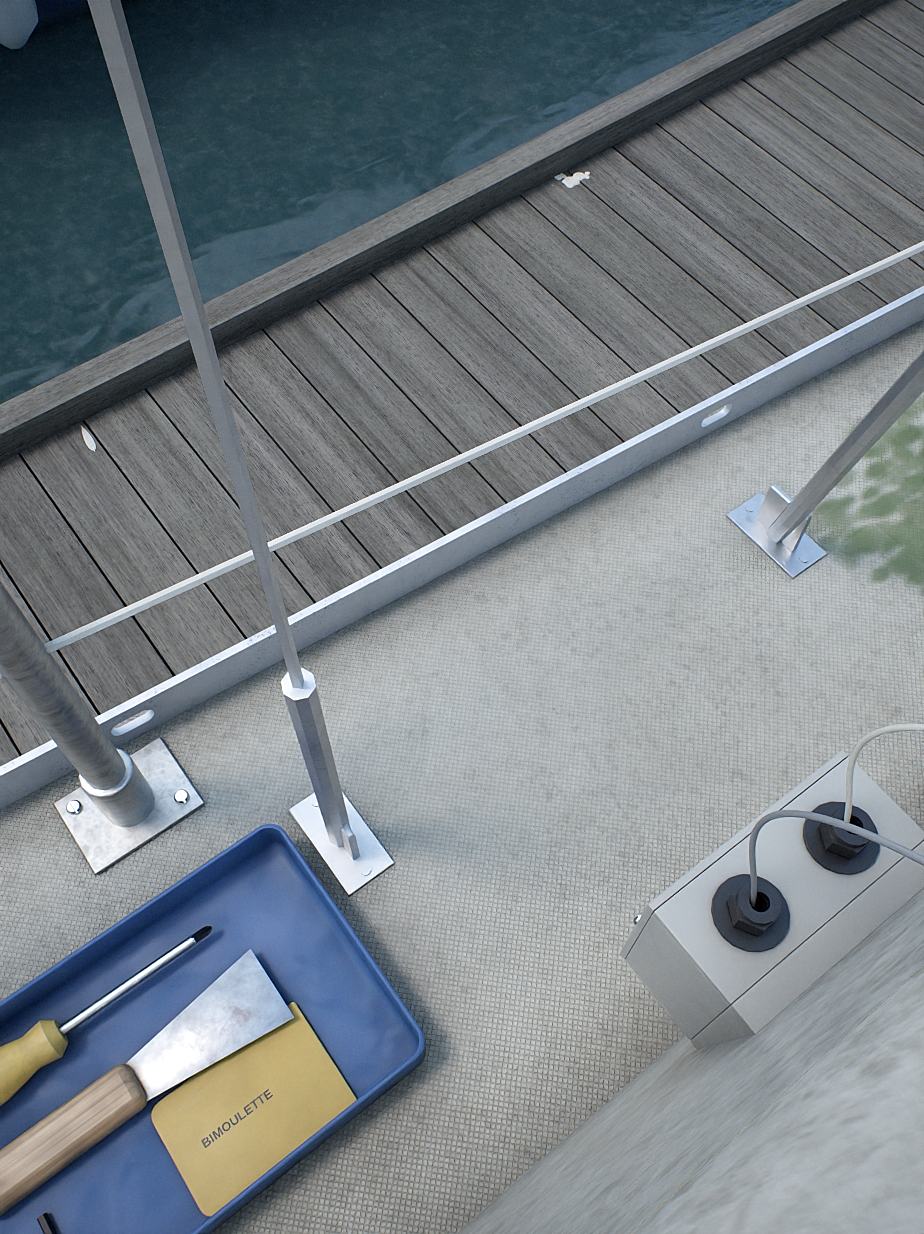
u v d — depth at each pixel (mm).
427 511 2192
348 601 778
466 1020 669
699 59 2790
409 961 686
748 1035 495
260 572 394
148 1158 629
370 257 2482
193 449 2280
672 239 2575
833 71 2878
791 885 518
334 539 2158
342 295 2483
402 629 802
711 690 779
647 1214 336
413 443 2277
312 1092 643
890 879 520
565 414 631
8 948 689
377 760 751
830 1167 307
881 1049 336
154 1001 671
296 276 2414
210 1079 646
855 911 512
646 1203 350
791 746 758
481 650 794
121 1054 656
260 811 733
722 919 507
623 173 2687
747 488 866
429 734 761
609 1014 671
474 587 820
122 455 2257
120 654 2031
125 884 709
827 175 2684
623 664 789
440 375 2368
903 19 2985
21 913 700
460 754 754
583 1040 663
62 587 2101
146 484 2222
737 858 524
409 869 714
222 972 679
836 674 786
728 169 2694
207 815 732
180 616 2071
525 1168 630
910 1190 290
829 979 477
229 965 681
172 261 258
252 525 364
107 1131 623
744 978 497
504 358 2393
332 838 705
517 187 2623
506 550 836
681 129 2767
